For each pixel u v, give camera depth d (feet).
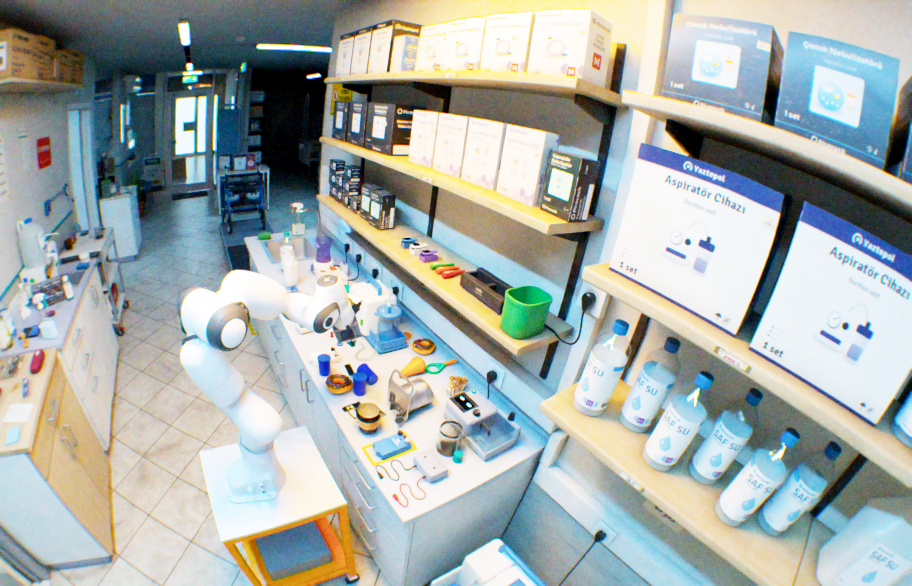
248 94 22.376
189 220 17.776
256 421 2.932
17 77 2.868
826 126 1.203
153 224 16.757
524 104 3.834
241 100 23.758
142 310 10.021
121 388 7.029
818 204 1.760
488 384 4.646
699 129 2.006
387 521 3.847
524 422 4.574
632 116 2.742
